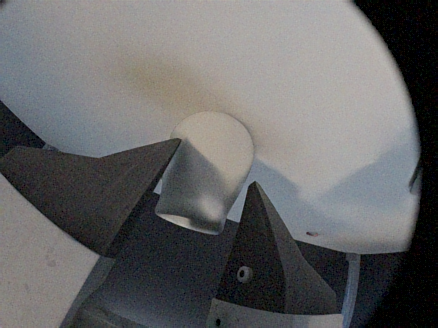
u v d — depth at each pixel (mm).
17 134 307
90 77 103
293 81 57
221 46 58
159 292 313
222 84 78
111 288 304
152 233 379
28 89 145
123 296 299
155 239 372
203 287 324
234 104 87
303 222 226
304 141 86
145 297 304
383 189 71
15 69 108
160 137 156
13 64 100
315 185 121
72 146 322
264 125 92
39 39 70
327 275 327
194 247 370
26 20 52
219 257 362
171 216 96
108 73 96
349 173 84
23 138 332
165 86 94
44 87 132
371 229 137
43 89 136
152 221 392
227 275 52
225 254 366
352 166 77
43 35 67
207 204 62
